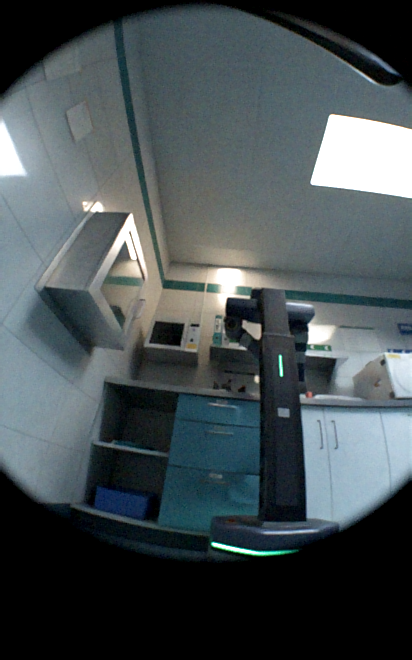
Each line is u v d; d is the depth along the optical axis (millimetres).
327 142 1949
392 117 1717
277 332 1246
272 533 656
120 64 1346
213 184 2393
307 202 2426
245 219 2662
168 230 2888
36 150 843
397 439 1349
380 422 1429
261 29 1419
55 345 1079
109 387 1649
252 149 2103
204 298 2849
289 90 1713
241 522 805
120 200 1638
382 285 3033
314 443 1373
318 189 2306
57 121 926
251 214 2606
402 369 1692
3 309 775
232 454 1345
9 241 780
